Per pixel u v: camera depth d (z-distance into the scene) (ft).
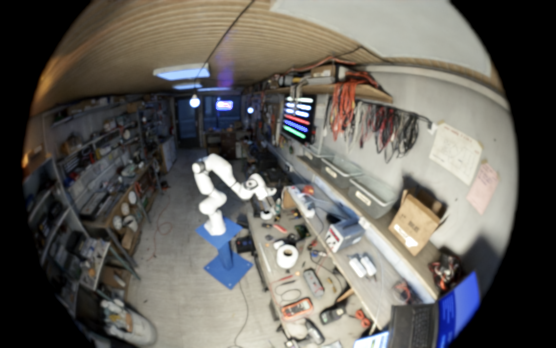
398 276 1.968
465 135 0.875
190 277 4.835
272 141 9.270
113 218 3.634
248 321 3.585
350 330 1.714
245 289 4.806
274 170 7.823
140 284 3.670
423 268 1.119
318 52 2.697
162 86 7.620
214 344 2.506
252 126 15.959
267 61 4.071
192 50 2.543
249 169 8.067
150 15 0.726
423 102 1.574
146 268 4.490
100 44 0.602
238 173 13.461
